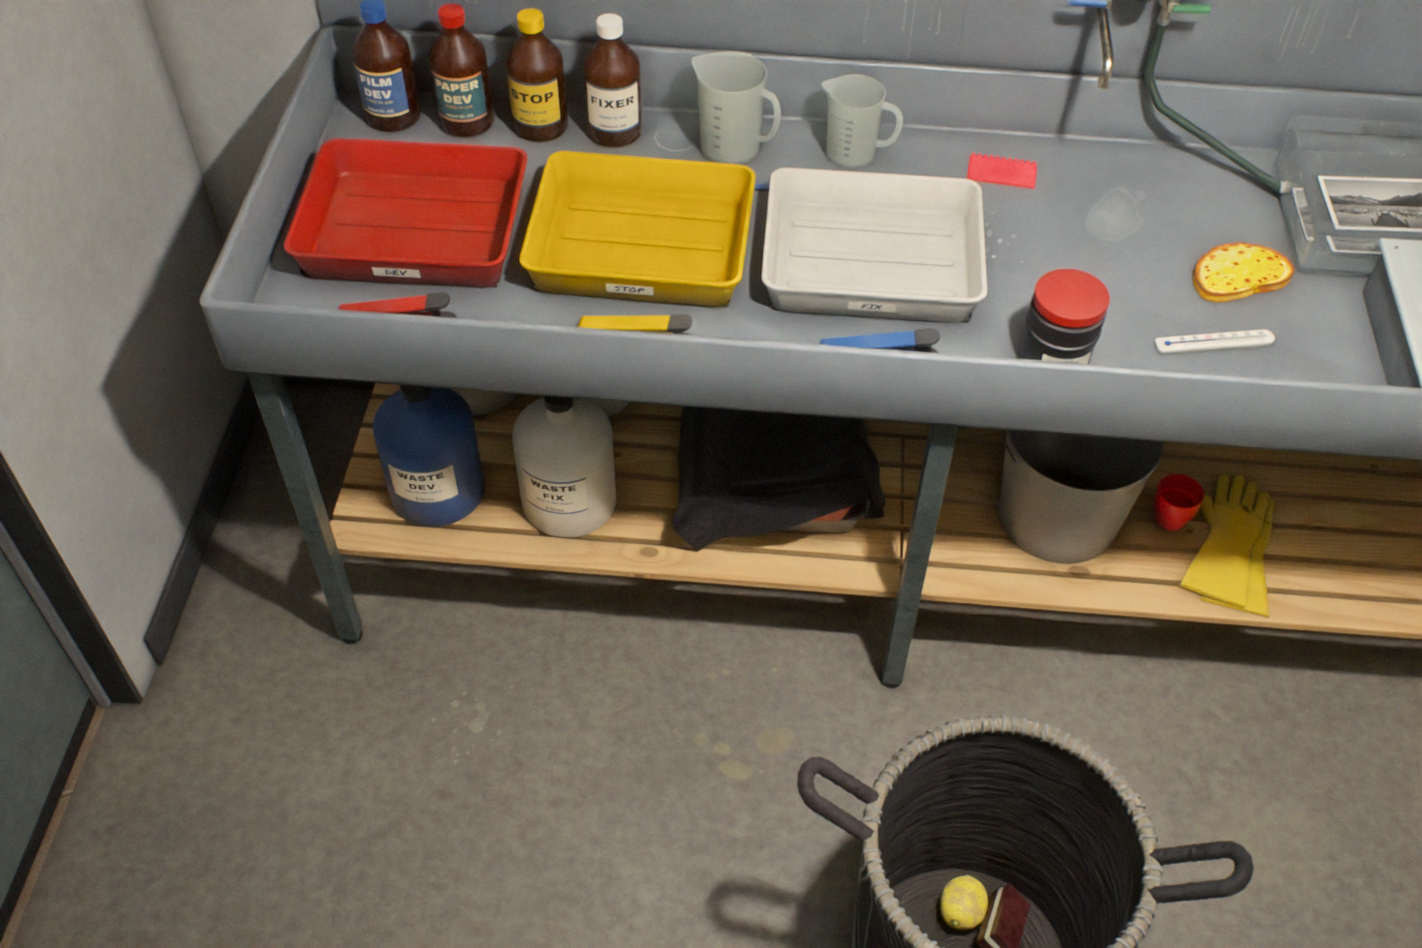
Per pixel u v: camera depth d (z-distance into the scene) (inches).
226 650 107.62
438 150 91.98
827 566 101.54
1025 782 87.83
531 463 97.00
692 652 108.34
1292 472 107.81
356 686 105.92
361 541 102.08
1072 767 84.36
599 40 91.40
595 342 79.10
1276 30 90.98
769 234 87.16
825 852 98.55
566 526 101.50
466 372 81.85
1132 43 92.53
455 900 95.89
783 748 103.45
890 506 105.01
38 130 84.51
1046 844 91.13
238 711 104.42
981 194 89.88
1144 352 85.14
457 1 94.17
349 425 121.67
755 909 95.92
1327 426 79.54
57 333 88.53
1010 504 100.76
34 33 83.26
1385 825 100.65
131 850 97.62
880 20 92.72
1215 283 87.72
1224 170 95.83
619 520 103.71
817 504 98.29
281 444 90.33
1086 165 95.87
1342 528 104.75
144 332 100.40
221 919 94.75
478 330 79.12
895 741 103.99
